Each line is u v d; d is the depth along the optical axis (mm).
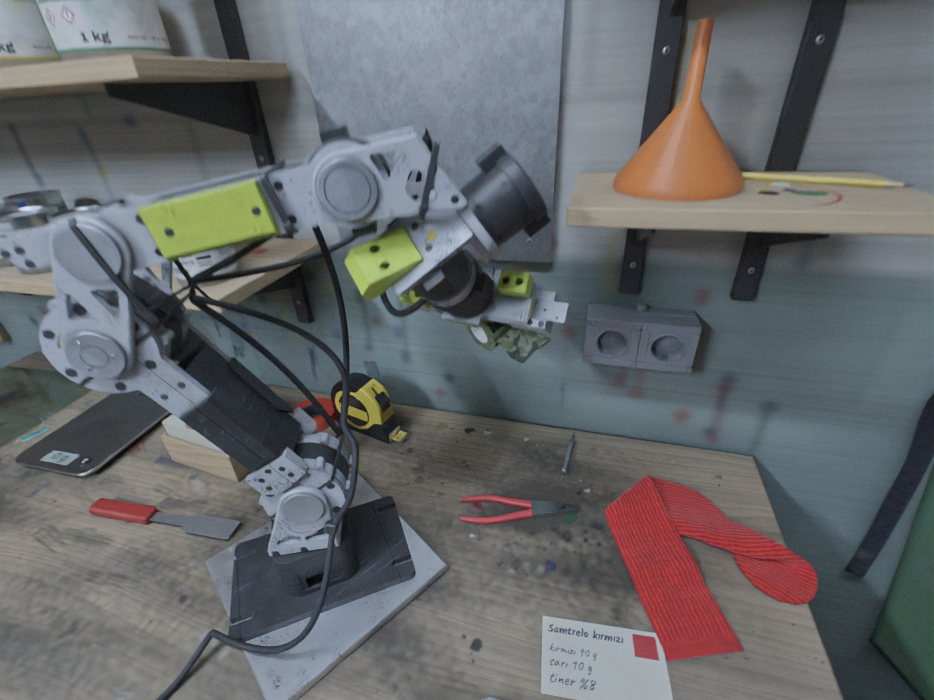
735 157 516
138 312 348
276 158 681
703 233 565
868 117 466
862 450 650
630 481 663
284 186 309
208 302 408
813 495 711
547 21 490
